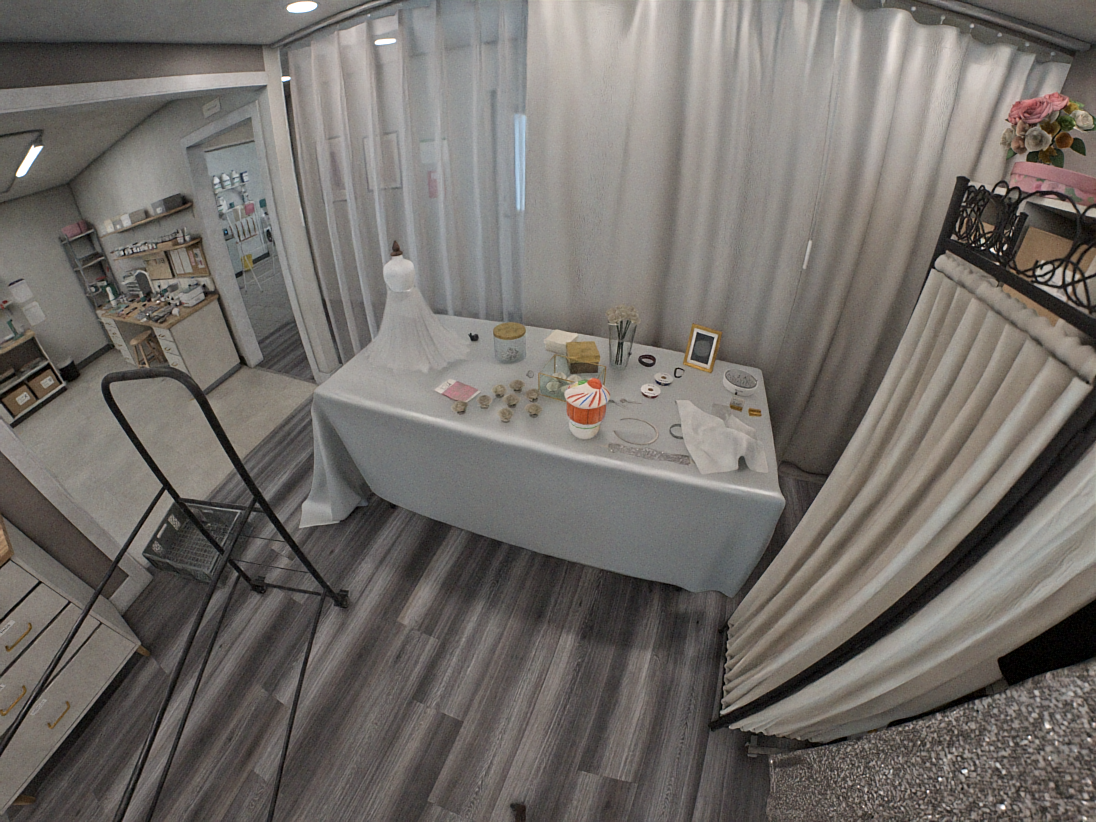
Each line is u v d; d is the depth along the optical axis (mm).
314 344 2641
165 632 1246
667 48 1086
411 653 1407
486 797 976
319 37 1487
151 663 1111
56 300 2859
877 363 1634
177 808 710
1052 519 269
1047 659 313
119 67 786
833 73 935
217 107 1618
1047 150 526
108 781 688
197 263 2556
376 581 1660
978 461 360
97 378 3147
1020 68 633
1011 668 370
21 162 1311
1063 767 190
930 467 477
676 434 1327
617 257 1711
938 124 891
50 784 595
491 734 1169
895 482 620
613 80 1293
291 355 3268
